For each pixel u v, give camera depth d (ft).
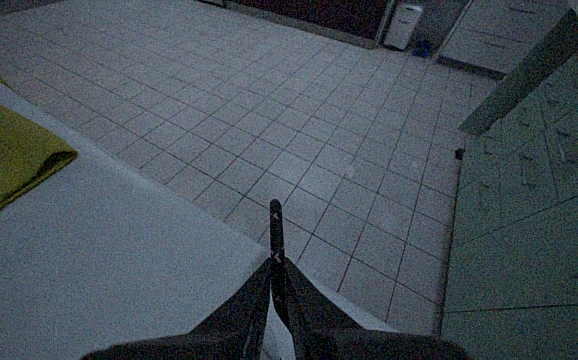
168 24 9.168
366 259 3.727
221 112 5.885
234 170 4.731
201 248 0.813
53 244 0.796
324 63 7.804
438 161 5.190
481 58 7.378
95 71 6.774
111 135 5.175
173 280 0.745
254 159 4.946
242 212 4.141
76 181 0.960
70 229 0.832
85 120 5.438
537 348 1.758
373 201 4.437
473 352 2.265
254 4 9.632
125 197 0.925
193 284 0.740
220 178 4.587
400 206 4.391
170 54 7.646
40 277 0.730
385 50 8.691
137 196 0.931
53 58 7.110
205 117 5.729
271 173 4.737
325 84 6.975
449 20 8.136
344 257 3.730
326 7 8.289
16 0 9.031
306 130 5.619
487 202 3.226
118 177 0.984
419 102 6.629
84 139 1.114
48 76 6.491
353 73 7.480
